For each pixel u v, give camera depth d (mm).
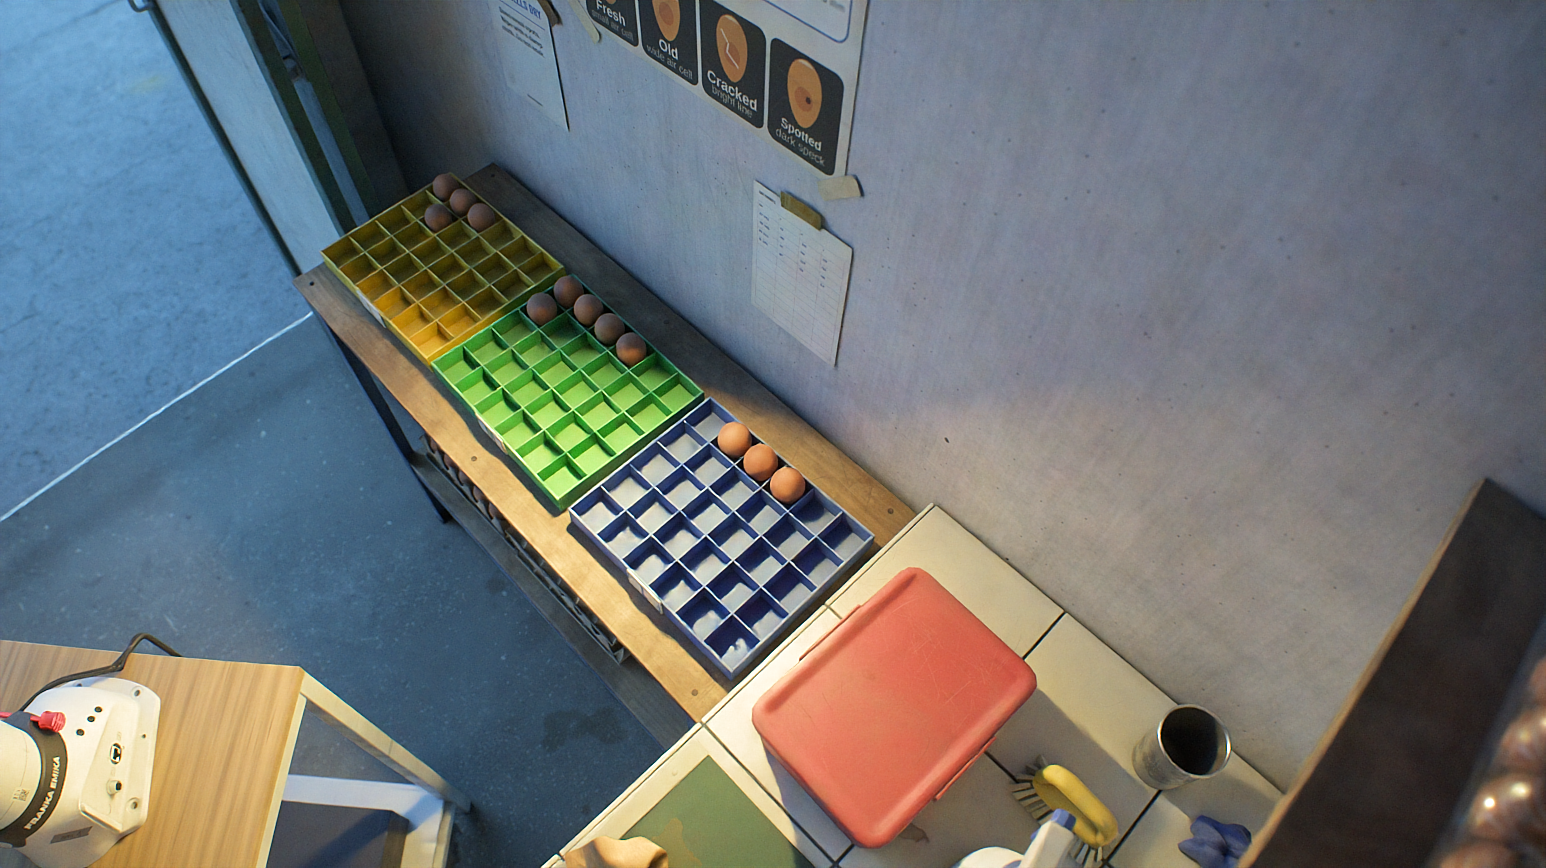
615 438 1234
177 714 1001
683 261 1263
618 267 1405
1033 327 823
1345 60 486
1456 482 588
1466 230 489
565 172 1374
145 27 3140
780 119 909
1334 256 565
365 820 1479
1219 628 879
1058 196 711
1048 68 645
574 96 1205
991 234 792
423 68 1547
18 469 2126
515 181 1508
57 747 861
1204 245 637
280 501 2085
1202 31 541
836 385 1155
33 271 2485
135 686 1008
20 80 2996
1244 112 553
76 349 2328
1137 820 941
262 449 2161
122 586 1964
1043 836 724
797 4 791
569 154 1325
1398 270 536
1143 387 766
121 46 3080
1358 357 594
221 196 2637
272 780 969
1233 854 896
